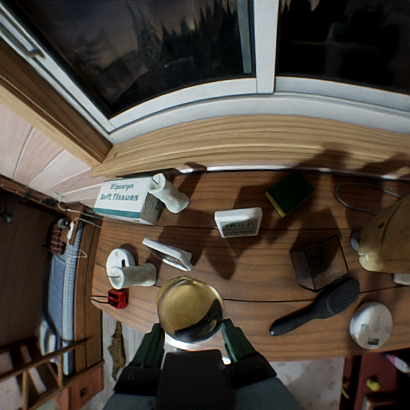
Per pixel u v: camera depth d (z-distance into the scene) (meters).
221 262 0.283
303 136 0.204
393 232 0.084
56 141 0.224
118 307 0.273
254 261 0.266
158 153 0.279
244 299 0.244
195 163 0.345
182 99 0.241
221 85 0.203
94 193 0.633
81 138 0.260
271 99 0.207
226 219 0.220
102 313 1.169
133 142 0.333
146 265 0.307
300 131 0.209
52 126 0.177
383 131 0.151
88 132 0.277
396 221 0.085
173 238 0.330
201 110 0.262
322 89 0.167
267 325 0.210
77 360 0.646
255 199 0.310
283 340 0.187
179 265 0.275
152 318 0.271
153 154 0.283
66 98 0.176
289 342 0.181
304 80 0.166
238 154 0.295
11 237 0.747
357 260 0.192
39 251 1.081
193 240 0.316
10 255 0.714
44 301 0.882
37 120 0.148
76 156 0.299
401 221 0.077
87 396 0.556
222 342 0.218
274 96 0.206
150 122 0.296
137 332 1.011
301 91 0.191
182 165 0.357
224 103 0.239
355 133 0.173
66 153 0.297
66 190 0.609
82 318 0.887
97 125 0.281
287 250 0.254
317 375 0.178
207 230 0.315
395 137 0.137
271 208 0.293
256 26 0.090
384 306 0.119
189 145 0.261
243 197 0.320
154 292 0.294
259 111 0.243
